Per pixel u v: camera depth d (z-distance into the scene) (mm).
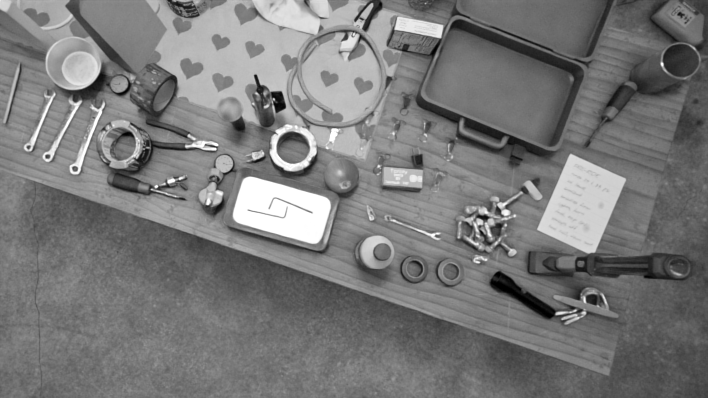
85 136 1074
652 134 1107
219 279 1905
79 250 1905
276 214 1057
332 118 1095
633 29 2042
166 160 1079
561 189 1089
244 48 1107
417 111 1102
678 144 1996
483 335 1903
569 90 1104
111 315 1883
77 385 1854
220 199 1029
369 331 1896
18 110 1083
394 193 1081
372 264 919
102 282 1894
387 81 1099
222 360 1874
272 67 1104
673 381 1901
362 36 1116
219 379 1866
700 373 1906
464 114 1052
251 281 1906
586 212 1085
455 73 1105
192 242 1917
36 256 1900
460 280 1046
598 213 1085
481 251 1059
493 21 1110
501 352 1898
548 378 1892
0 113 1082
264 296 1901
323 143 1089
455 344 1898
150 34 1061
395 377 1880
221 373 1869
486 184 1088
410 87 1107
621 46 1126
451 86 1102
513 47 1098
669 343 1915
